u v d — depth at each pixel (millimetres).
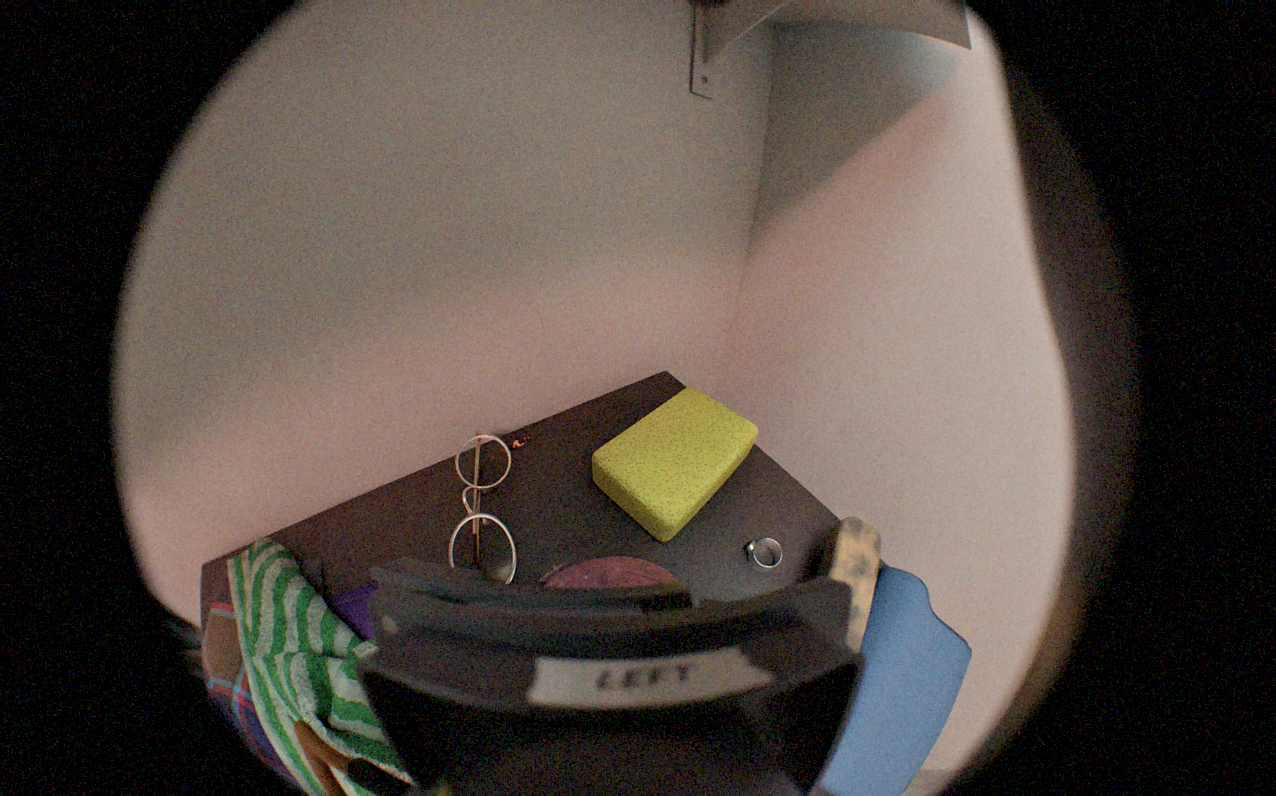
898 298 177
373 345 142
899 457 214
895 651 79
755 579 151
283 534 118
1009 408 104
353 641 80
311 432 133
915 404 190
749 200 250
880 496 240
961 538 150
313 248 87
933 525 183
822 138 163
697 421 204
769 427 359
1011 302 85
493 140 116
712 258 272
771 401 343
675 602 58
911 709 50
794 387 308
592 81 116
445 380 189
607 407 260
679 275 261
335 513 150
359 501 164
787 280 268
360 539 142
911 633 85
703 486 166
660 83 134
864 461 252
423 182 109
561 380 255
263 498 112
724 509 189
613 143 154
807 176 197
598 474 184
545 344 224
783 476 210
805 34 96
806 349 279
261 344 84
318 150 57
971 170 69
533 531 171
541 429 237
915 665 74
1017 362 91
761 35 118
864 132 129
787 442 340
